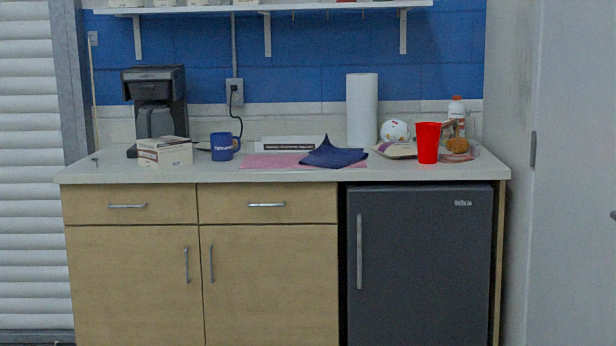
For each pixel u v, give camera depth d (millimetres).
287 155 2423
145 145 2264
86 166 2321
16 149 2793
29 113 2757
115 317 2343
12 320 2956
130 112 2777
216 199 2227
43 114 2750
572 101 1662
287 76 2709
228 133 2397
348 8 2462
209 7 2401
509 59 2266
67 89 2683
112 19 2696
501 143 2390
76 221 2271
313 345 2326
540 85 1923
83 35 2704
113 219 2263
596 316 1522
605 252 1467
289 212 2224
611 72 1424
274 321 2313
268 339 2330
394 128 2476
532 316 2028
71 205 2260
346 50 2673
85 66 2722
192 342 2348
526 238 2063
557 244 1789
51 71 2701
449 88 2685
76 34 2633
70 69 2665
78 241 2287
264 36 2679
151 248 2278
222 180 2178
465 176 2132
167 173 2184
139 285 2311
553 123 1811
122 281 2311
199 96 2747
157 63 2726
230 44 2693
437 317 2236
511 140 2251
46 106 2733
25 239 2868
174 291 2309
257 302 2301
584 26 1576
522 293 2115
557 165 1781
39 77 2719
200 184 2219
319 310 2295
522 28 2103
